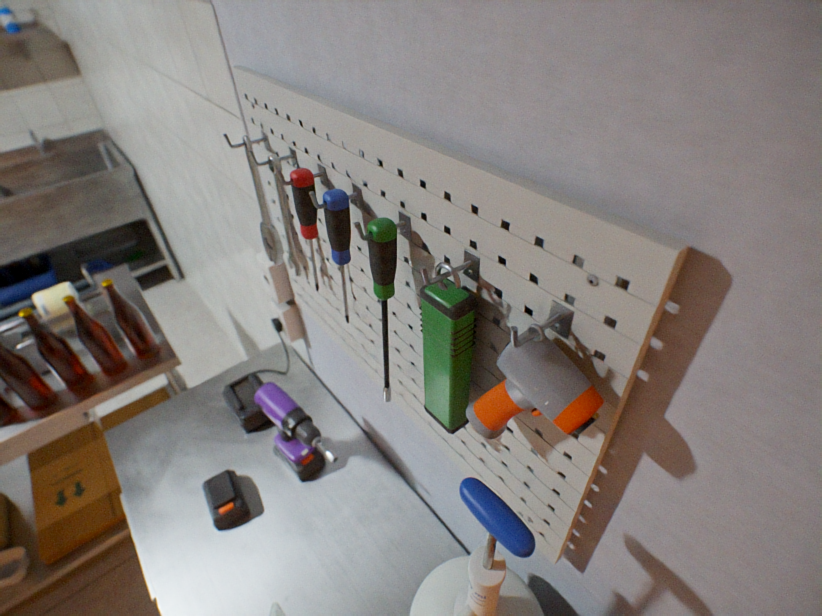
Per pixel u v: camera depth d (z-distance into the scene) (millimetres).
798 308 278
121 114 2233
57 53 2776
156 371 1443
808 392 295
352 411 1225
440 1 392
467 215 438
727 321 316
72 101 2929
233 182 1165
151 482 1111
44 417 1305
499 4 348
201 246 2056
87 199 2654
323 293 882
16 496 1842
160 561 969
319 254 808
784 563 365
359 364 898
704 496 400
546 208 358
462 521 919
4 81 2692
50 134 2940
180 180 1748
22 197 2458
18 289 2794
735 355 322
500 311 463
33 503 1772
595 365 390
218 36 819
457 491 868
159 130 1643
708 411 359
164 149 1729
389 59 477
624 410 431
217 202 1410
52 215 2586
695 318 334
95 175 2620
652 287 315
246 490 1082
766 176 262
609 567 569
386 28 460
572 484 497
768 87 244
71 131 3000
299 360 1397
